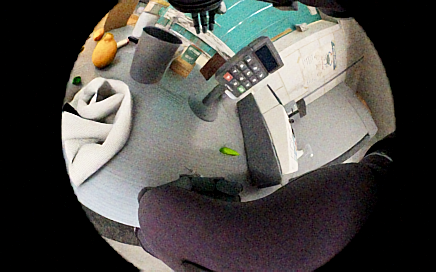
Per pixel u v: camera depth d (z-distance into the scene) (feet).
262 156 0.897
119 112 0.245
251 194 0.795
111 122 0.226
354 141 0.868
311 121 2.034
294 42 0.977
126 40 0.257
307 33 0.767
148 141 0.390
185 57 0.794
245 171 0.912
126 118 0.264
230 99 1.515
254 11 0.815
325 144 1.554
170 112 0.584
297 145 2.149
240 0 0.611
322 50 0.869
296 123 2.376
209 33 1.193
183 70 0.790
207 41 1.332
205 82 1.163
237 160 0.903
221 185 0.252
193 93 0.839
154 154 0.390
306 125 2.123
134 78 0.381
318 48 0.874
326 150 1.486
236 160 0.892
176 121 0.595
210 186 0.261
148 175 0.313
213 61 1.055
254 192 0.844
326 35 0.529
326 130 1.625
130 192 0.197
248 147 1.062
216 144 0.795
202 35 1.207
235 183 0.239
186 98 0.767
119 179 0.182
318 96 1.986
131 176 0.241
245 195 0.731
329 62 1.028
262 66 0.547
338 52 0.681
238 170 0.840
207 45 1.442
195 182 0.255
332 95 1.609
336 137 1.348
